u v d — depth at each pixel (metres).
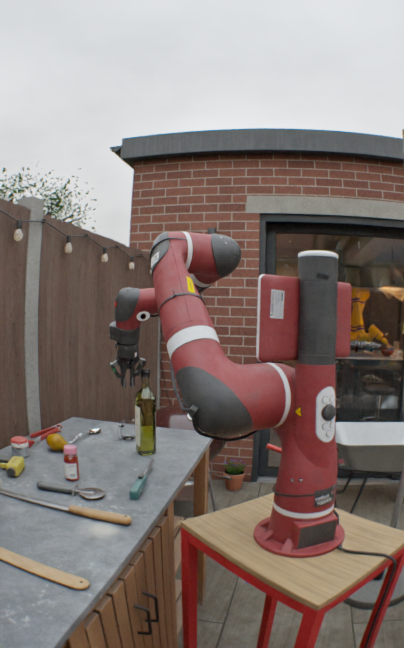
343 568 0.677
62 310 1.908
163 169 3.354
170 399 3.420
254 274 3.246
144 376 1.370
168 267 0.913
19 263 1.535
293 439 0.814
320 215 3.147
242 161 3.223
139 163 3.394
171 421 2.077
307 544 0.762
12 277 1.501
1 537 0.704
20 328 1.566
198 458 1.377
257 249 3.233
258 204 3.213
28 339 1.624
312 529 0.763
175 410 2.160
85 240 2.094
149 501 1.009
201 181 3.296
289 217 3.196
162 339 3.412
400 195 2.981
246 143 3.115
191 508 2.660
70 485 1.061
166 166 3.348
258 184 3.207
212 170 3.274
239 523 0.910
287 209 3.171
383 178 3.002
